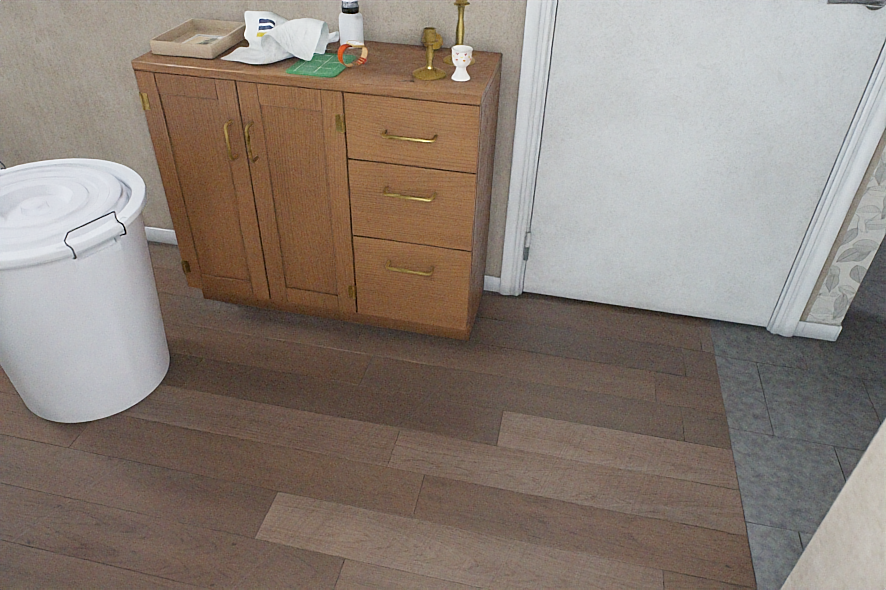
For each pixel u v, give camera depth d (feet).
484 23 5.788
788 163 5.941
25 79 7.129
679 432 5.796
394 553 4.779
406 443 5.610
